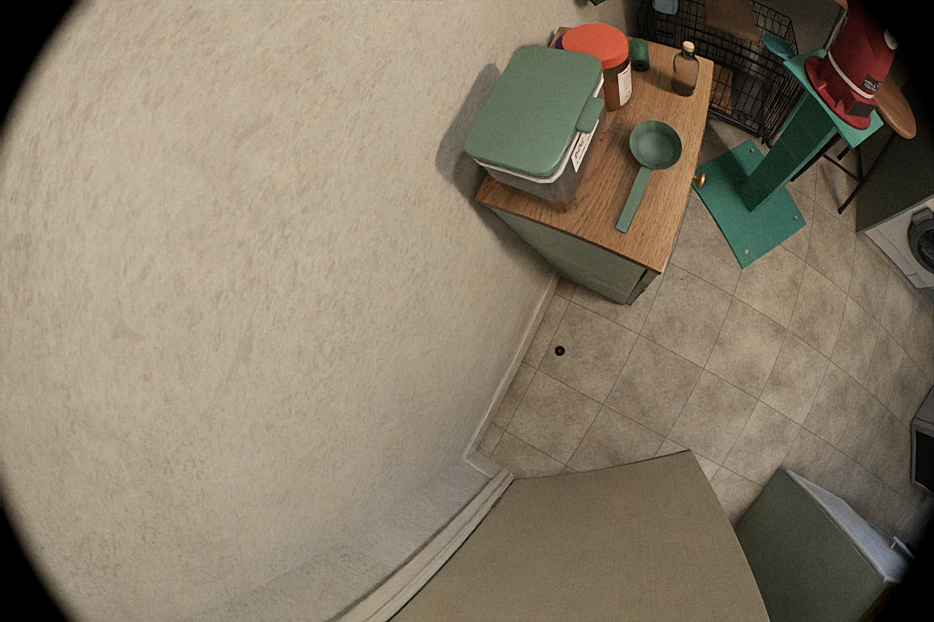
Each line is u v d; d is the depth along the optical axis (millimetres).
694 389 977
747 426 856
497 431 1319
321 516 512
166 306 175
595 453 1133
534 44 410
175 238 164
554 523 808
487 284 699
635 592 403
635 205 352
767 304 844
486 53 342
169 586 185
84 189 77
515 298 907
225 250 210
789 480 638
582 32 277
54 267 70
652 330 1064
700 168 952
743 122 832
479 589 560
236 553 318
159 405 186
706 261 969
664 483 804
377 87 254
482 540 803
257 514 347
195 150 147
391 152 318
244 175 195
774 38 371
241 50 130
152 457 181
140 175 116
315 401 389
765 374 837
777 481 709
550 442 1217
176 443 209
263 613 330
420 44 258
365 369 459
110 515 121
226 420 266
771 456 782
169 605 175
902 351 395
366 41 210
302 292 305
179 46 87
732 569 321
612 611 374
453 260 537
